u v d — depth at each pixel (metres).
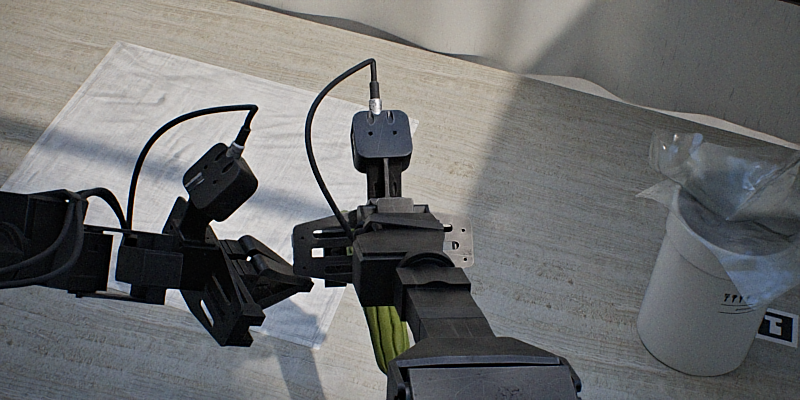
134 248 1.015
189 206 1.022
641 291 1.440
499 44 1.709
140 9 1.728
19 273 0.905
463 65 1.714
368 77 1.672
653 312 1.348
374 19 1.748
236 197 1.009
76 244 0.911
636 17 1.618
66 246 0.949
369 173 1.072
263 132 1.566
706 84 1.664
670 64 1.646
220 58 1.667
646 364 1.360
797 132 1.660
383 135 1.075
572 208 1.529
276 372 1.296
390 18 1.734
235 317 1.018
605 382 1.335
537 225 1.500
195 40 1.690
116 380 1.265
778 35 1.588
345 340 1.338
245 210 1.462
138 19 1.711
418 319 0.809
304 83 1.647
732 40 1.616
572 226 1.506
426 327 0.790
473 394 0.693
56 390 1.247
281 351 1.317
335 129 1.585
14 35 1.656
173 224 1.040
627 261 1.473
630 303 1.424
